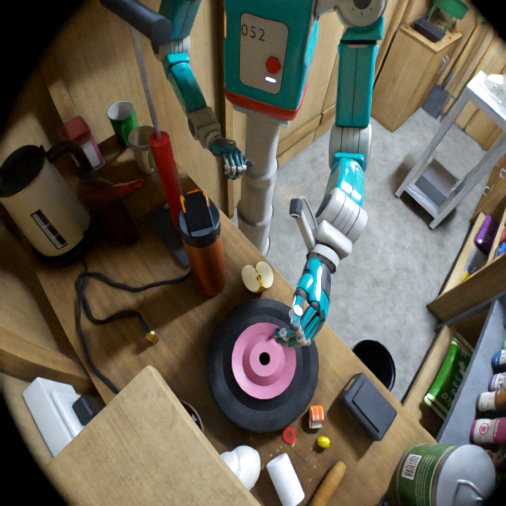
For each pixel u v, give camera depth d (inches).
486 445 35.40
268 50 17.96
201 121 22.96
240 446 18.79
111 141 30.27
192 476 4.90
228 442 19.63
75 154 20.46
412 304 67.19
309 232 12.95
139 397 5.35
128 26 25.66
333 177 17.07
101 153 29.33
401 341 62.61
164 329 22.44
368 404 20.32
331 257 12.91
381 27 15.01
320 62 59.16
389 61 81.67
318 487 19.09
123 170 28.72
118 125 27.24
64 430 12.24
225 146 21.66
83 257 23.94
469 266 67.28
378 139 92.87
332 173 18.15
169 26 10.46
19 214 17.78
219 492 4.85
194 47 33.81
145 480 4.73
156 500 4.62
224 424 20.12
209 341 22.58
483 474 15.43
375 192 81.61
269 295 25.05
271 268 26.25
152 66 31.10
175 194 21.57
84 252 23.73
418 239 76.39
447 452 16.57
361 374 21.44
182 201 16.14
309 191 77.94
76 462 4.60
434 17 85.47
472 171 72.02
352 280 67.63
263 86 20.31
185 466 4.96
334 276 67.39
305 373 20.98
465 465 15.67
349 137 18.42
